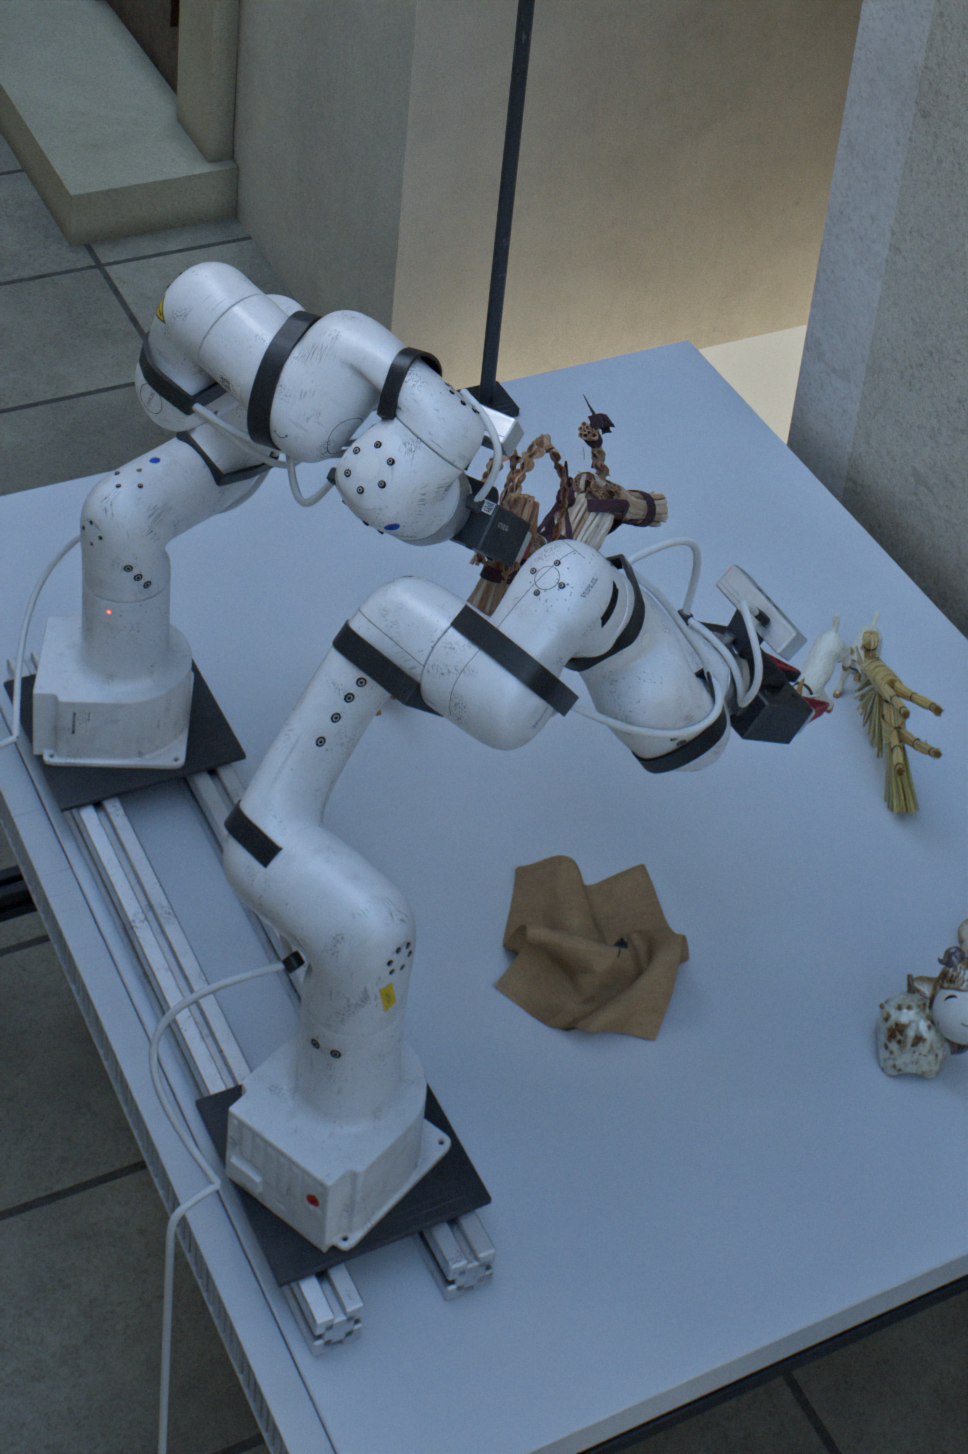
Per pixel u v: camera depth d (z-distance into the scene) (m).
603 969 2.164
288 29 4.302
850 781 2.457
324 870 1.855
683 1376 1.882
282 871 1.861
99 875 2.232
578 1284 1.941
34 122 4.689
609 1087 2.107
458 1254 1.908
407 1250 1.951
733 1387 1.940
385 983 1.839
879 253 2.780
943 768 2.487
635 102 4.108
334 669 1.906
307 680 2.503
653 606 1.982
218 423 2.067
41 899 2.254
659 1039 2.156
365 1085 1.886
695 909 2.290
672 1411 1.917
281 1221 1.910
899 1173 2.061
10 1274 2.728
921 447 2.760
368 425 2.886
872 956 2.263
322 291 4.333
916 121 2.681
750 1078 2.130
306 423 1.985
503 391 2.953
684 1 4.059
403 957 1.840
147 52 4.958
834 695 2.561
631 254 4.261
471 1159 2.030
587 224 4.181
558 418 2.937
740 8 4.124
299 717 1.903
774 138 4.298
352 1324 1.868
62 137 4.651
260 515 2.723
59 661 2.317
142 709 2.288
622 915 2.269
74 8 5.107
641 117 4.129
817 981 2.231
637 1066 2.129
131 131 4.696
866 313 2.820
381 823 2.344
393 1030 1.878
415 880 2.286
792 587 2.709
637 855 2.342
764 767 2.462
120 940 2.190
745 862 2.348
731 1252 1.980
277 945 2.160
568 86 4.024
